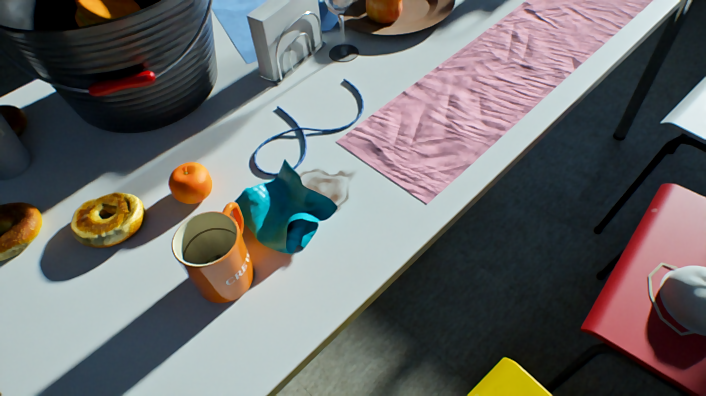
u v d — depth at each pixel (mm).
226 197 767
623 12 1007
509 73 910
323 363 1350
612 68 922
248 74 956
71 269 702
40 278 696
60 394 593
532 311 1408
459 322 1400
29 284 691
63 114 914
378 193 754
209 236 659
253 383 587
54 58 713
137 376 601
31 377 608
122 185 796
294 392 1307
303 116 872
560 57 930
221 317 642
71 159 840
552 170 1725
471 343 1361
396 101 881
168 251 711
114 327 643
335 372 1333
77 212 736
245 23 1066
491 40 975
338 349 1372
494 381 853
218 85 940
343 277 668
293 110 884
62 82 764
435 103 871
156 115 840
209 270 585
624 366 1299
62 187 801
